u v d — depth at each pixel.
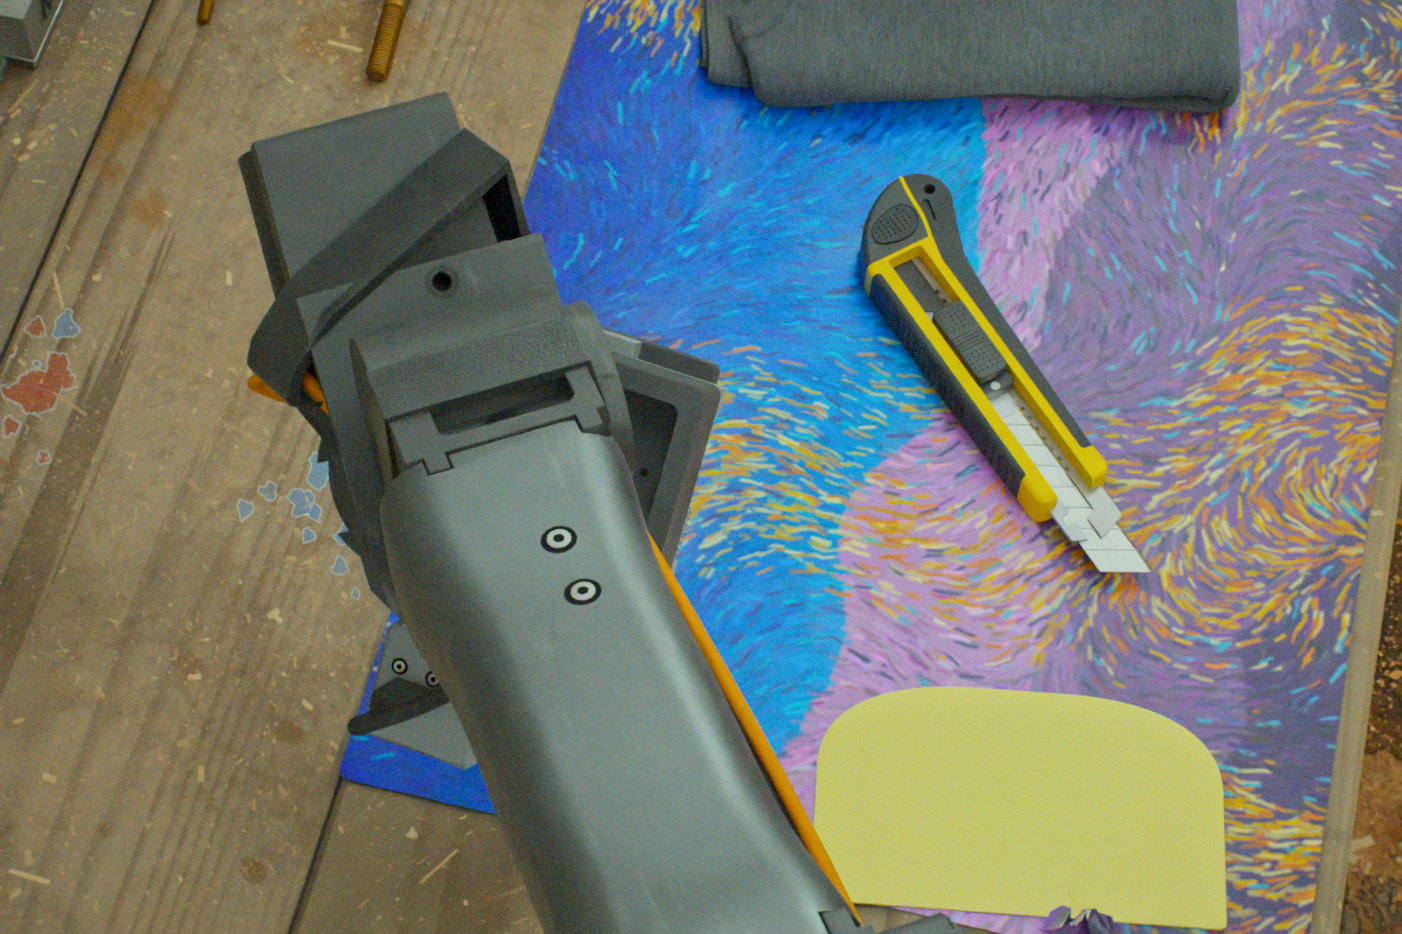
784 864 0.576
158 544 1.107
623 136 1.204
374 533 0.754
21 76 1.214
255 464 1.125
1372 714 2.034
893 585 1.104
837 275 1.173
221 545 1.108
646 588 0.645
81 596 1.095
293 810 1.055
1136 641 1.095
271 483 1.121
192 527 1.111
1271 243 1.186
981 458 1.133
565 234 1.180
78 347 1.150
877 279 1.151
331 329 0.753
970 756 1.068
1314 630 1.099
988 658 1.090
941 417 1.141
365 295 0.754
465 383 0.691
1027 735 1.073
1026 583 1.106
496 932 1.033
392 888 1.040
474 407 0.699
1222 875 1.047
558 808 0.597
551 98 1.216
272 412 1.137
